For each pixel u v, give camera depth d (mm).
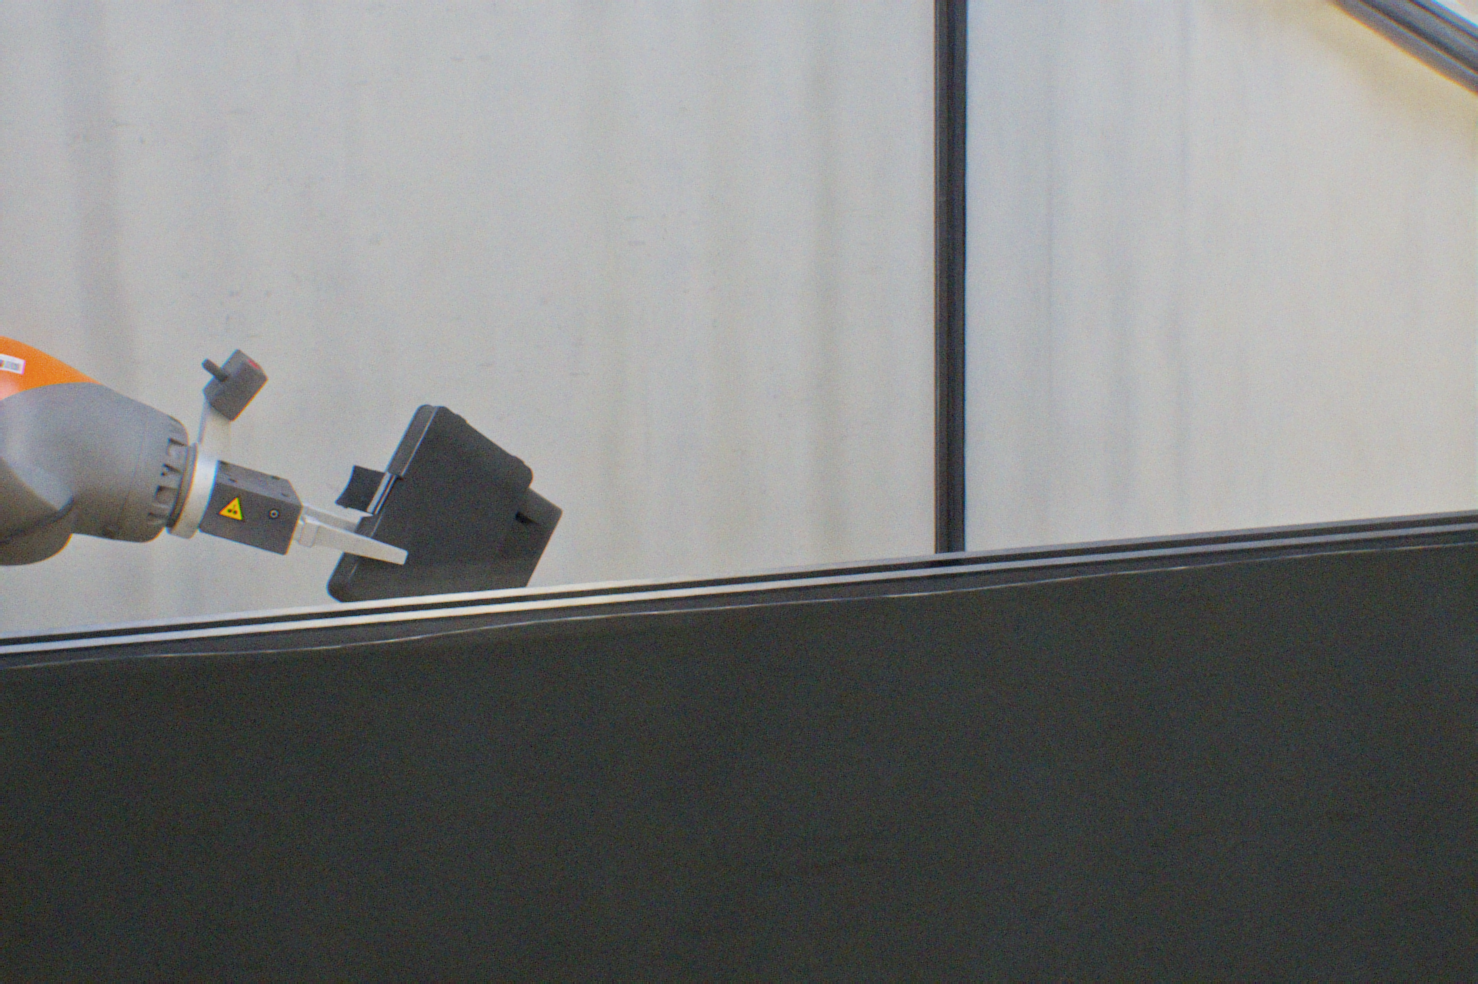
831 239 3085
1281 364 2299
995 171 2982
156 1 2920
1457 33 1896
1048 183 2849
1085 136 2707
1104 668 1202
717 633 1172
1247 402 2405
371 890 1174
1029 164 2906
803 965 1214
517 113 2999
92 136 2942
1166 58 2517
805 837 1200
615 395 3096
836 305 3107
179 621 1167
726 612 1170
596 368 3078
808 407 3122
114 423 2716
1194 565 1209
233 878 1166
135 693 1144
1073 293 2760
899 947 1217
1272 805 1233
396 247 3015
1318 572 1207
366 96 2971
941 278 3079
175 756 1152
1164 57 2520
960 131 3040
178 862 1164
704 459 3119
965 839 1209
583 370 3075
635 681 1174
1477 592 1218
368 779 1161
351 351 3040
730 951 1209
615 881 1196
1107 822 1221
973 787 1204
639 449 3123
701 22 2998
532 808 1182
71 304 2990
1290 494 2294
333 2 2943
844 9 3025
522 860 1187
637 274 3071
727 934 1207
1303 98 2218
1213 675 1211
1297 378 2266
